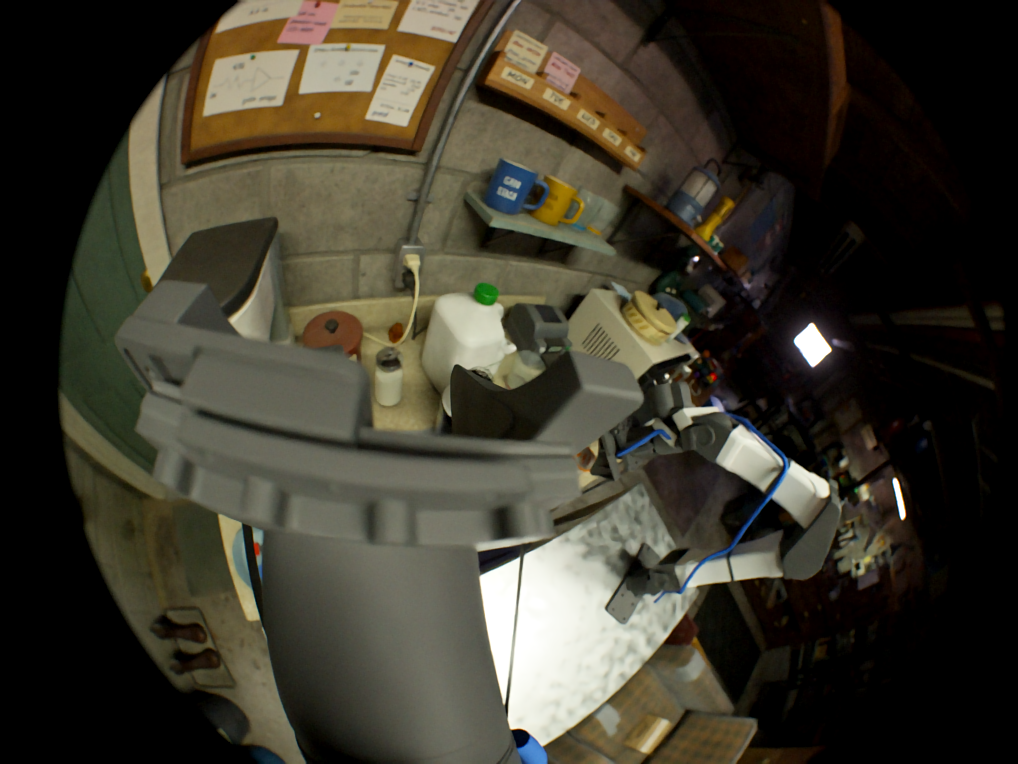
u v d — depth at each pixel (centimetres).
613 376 5.6
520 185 41.0
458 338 46.8
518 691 23.2
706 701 40.8
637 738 31.8
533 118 38.3
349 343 45.7
